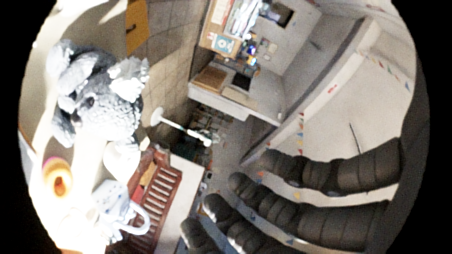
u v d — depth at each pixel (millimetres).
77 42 77
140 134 480
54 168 62
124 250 812
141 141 508
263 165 84
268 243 53
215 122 6246
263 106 3521
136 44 500
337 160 54
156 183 1819
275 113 3527
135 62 111
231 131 6236
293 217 56
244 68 4478
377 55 763
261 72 4825
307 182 62
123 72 106
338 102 1786
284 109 3817
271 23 3747
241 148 5840
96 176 232
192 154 4379
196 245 61
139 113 140
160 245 1214
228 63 4383
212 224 3628
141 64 115
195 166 2227
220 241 3288
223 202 93
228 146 5710
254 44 4638
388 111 646
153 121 2006
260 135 5295
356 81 1357
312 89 2787
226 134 6046
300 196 1882
